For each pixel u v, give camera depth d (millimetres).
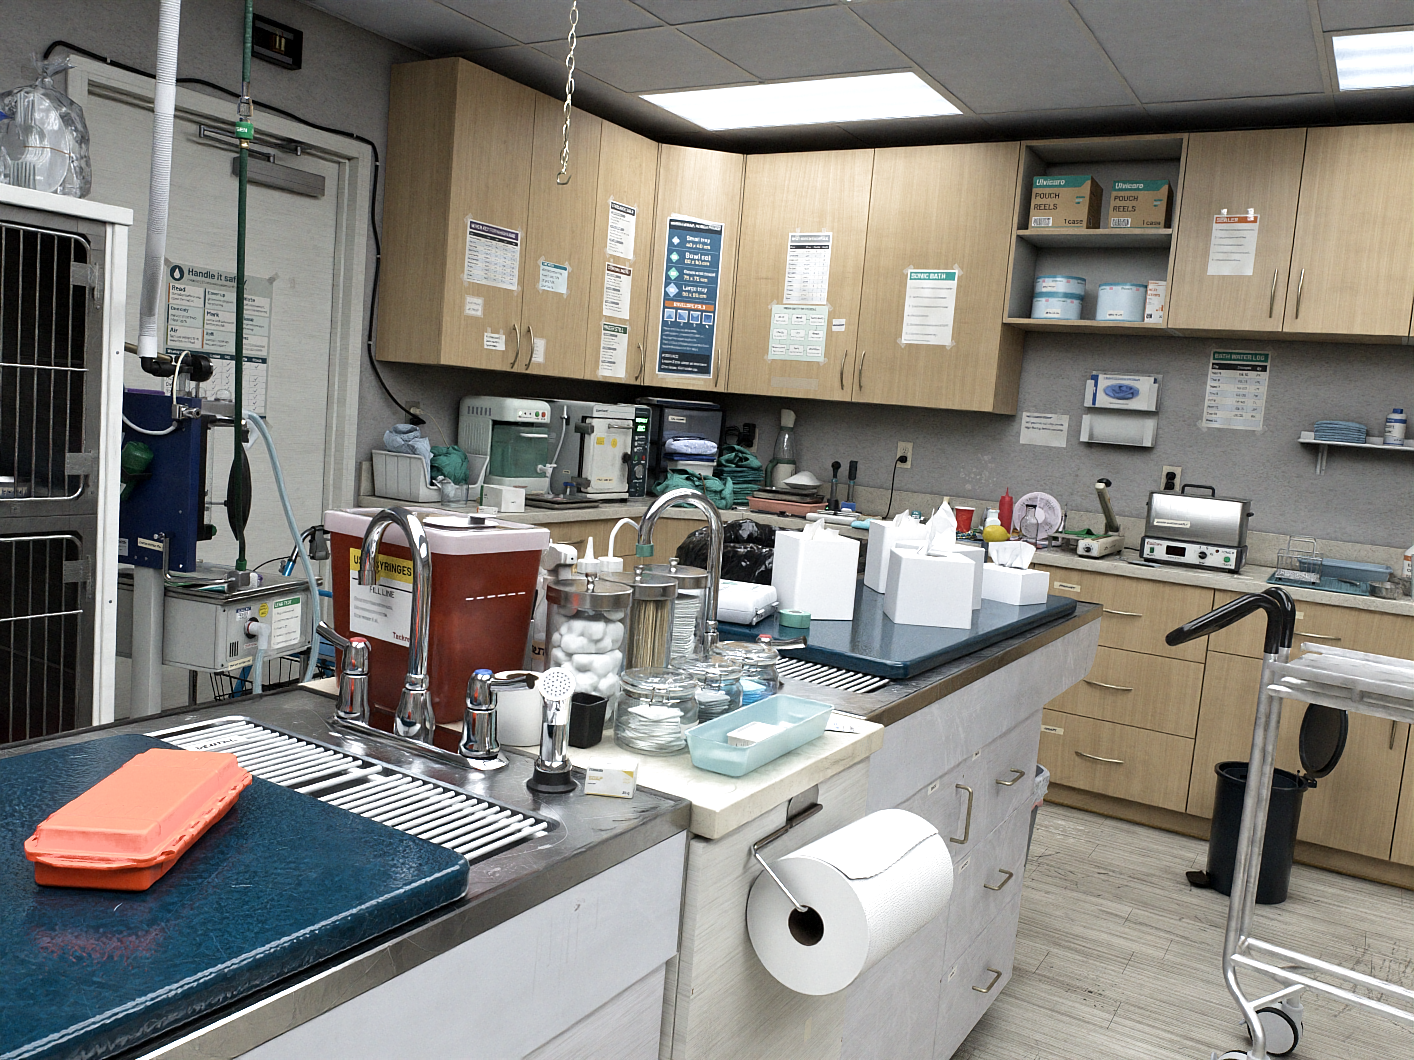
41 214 2279
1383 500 4036
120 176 3295
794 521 4559
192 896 830
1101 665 3977
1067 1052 2454
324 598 4084
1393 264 3708
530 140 4178
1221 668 3772
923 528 2694
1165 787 3882
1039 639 2368
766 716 1490
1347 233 3773
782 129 4828
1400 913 3357
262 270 3742
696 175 4917
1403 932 3221
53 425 2513
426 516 1540
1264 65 3517
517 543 1433
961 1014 2270
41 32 2986
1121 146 4218
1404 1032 2649
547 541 1479
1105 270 4485
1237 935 2374
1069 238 4343
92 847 818
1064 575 4031
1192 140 4012
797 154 4827
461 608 1384
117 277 2419
